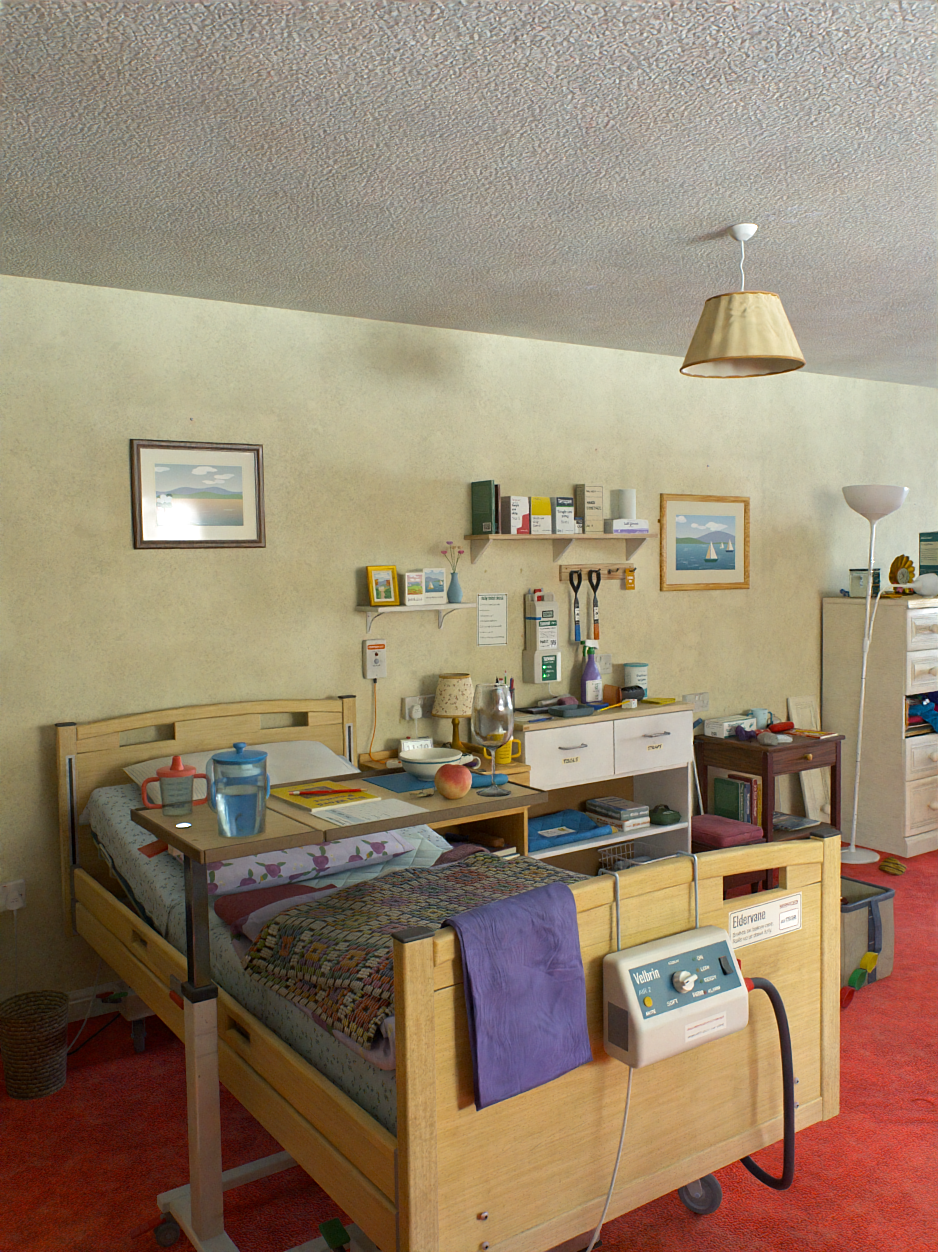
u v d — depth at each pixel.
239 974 2.396
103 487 3.505
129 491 3.552
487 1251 1.752
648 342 4.560
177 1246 2.351
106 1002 3.225
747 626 5.244
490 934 1.709
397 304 3.791
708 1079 2.035
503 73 1.984
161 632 3.632
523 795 2.389
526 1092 1.790
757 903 2.092
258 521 3.795
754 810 4.947
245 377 3.759
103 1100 2.992
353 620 4.037
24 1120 2.893
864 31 1.847
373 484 4.060
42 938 3.457
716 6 1.753
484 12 1.759
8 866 3.391
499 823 4.073
